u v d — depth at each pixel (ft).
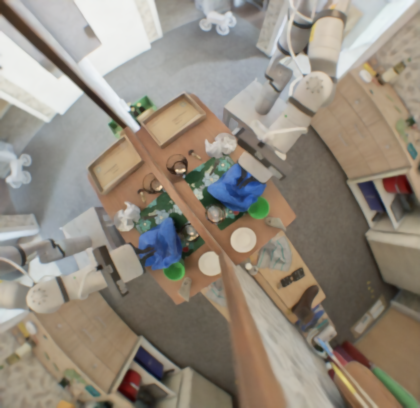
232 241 2.262
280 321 2.038
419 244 2.796
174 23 5.454
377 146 3.202
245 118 2.737
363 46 5.479
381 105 2.531
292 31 1.019
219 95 5.279
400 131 2.467
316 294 3.401
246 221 2.338
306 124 1.064
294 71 5.337
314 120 4.749
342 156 4.646
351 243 5.083
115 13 3.237
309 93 0.877
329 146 4.921
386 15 3.249
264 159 1.029
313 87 0.833
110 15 3.214
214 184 2.168
